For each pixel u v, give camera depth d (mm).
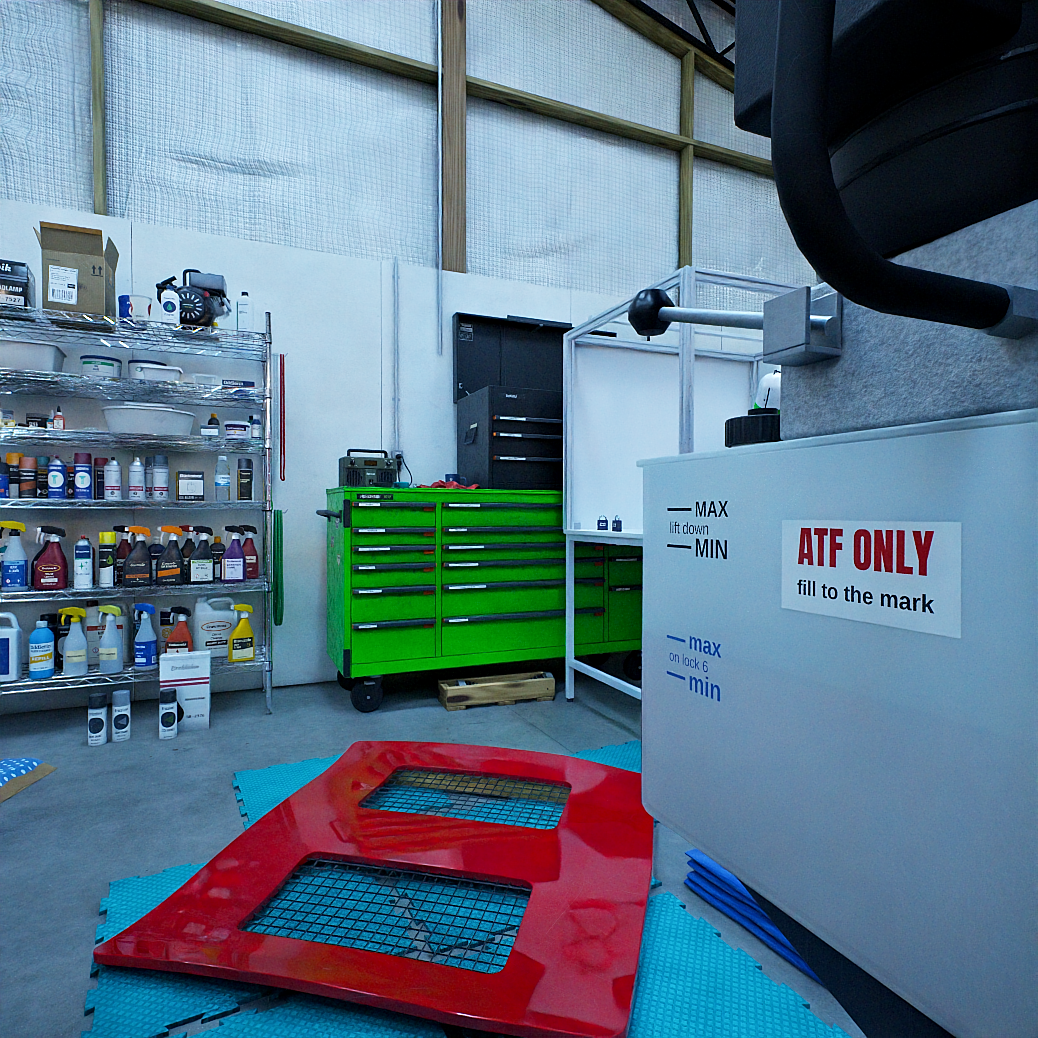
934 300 245
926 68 299
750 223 5018
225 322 3463
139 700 3367
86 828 2014
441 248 3907
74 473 2844
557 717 3083
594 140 4475
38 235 2860
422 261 4013
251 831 1851
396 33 3928
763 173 5060
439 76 3891
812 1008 1291
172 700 2795
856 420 345
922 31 277
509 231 4229
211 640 3188
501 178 4212
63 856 1853
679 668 465
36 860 1834
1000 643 273
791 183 220
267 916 1519
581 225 4419
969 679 284
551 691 3363
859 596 332
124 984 1341
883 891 322
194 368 3407
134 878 1721
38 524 3151
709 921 1556
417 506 3139
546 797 2164
